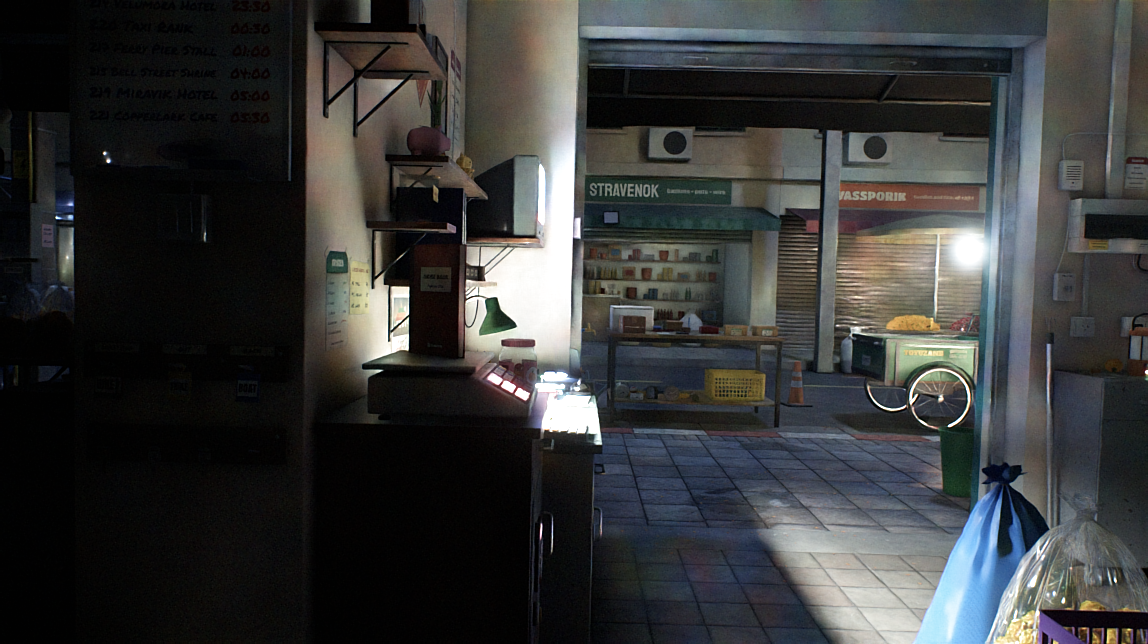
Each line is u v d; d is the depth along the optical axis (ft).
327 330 5.323
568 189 11.359
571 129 11.318
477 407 5.128
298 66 4.825
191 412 4.933
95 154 4.746
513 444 5.084
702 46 11.860
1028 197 11.533
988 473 7.540
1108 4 11.146
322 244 5.187
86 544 4.981
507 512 5.105
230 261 4.886
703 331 22.648
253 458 4.889
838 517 13.385
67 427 6.921
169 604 4.993
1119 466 10.360
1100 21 11.158
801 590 10.078
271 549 4.968
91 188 4.875
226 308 4.900
